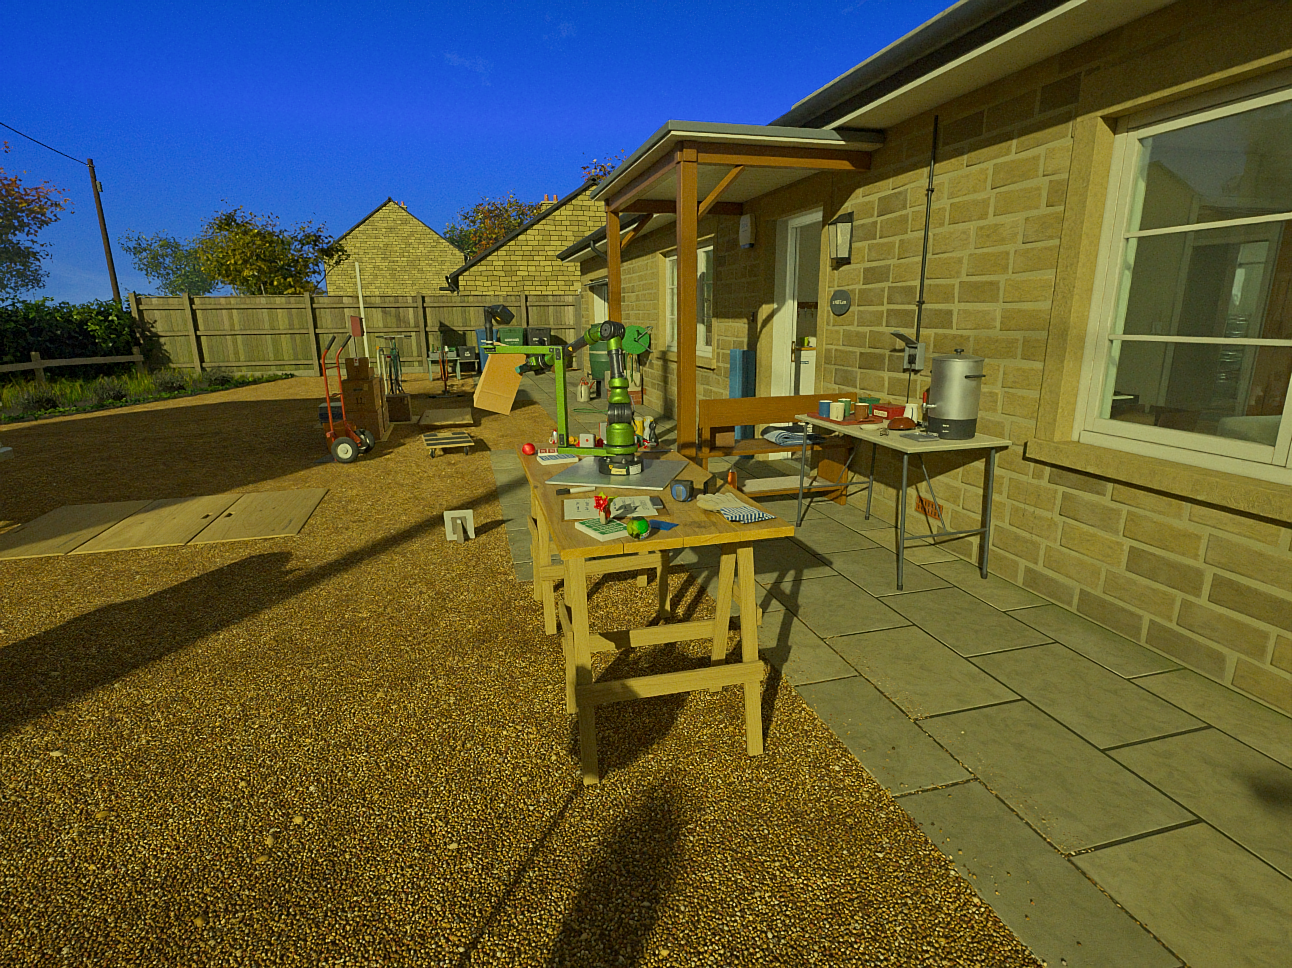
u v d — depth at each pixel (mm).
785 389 6068
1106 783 1956
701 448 4540
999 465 3407
